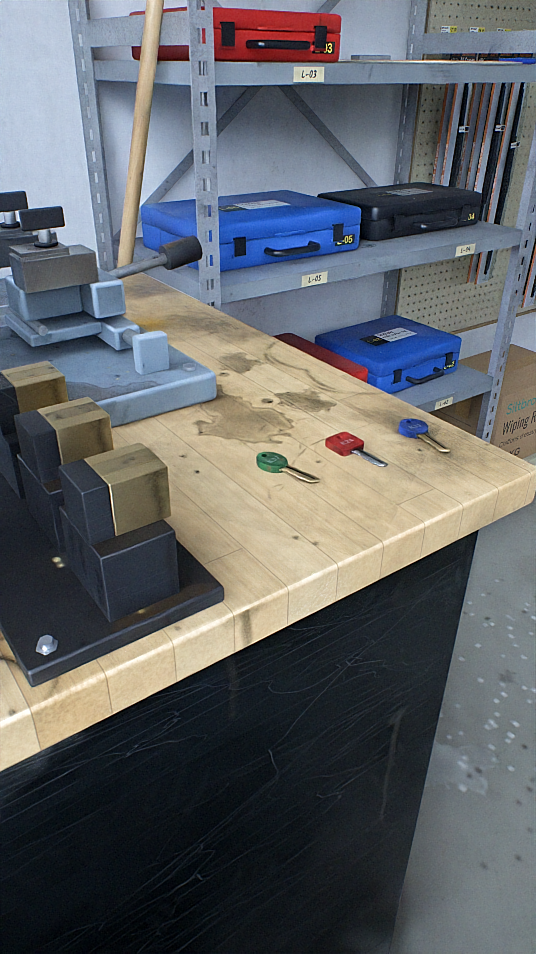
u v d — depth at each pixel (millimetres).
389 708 629
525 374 1979
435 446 577
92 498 353
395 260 1340
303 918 729
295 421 623
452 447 583
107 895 493
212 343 792
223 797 527
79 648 364
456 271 2086
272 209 1296
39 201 1324
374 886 815
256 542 466
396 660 595
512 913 1108
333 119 1629
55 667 358
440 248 1399
